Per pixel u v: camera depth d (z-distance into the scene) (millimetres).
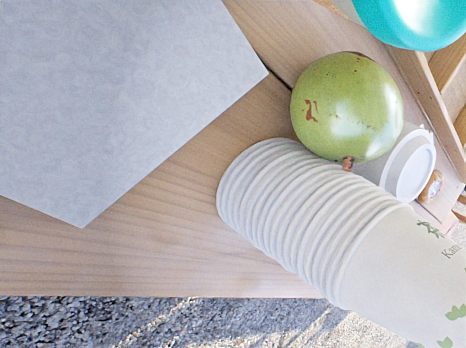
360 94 225
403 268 199
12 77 129
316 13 248
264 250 239
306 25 245
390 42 169
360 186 238
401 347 4402
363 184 241
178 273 244
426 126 468
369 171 314
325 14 255
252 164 238
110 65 151
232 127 231
